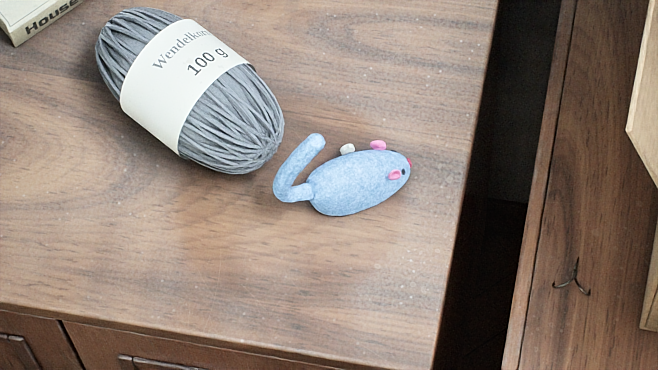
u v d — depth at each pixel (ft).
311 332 4.014
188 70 4.011
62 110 4.289
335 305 4.040
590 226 4.207
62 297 4.078
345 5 4.381
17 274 4.108
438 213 4.127
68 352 4.403
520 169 6.439
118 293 4.076
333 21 4.363
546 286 4.146
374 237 4.108
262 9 4.387
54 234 4.148
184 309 4.052
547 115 4.339
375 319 4.021
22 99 4.307
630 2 4.466
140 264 4.105
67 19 4.399
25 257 4.126
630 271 4.153
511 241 6.873
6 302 4.085
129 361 4.328
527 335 4.096
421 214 4.128
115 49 4.102
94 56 4.350
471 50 4.310
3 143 4.257
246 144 3.999
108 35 4.116
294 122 4.247
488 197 6.705
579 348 4.076
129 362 4.335
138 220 4.154
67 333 4.316
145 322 4.043
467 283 5.906
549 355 4.072
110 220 4.157
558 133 4.316
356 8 4.376
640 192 4.239
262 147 4.028
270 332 4.018
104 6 4.411
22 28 4.322
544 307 4.124
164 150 4.230
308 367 4.143
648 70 3.355
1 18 4.320
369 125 4.234
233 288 4.069
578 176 4.264
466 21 4.346
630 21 4.442
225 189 4.178
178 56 4.027
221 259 4.101
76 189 4.196
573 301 4.127
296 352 3.999
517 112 6.054
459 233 4.806
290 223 4.133
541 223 4.228
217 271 4.089
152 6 4.404
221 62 4.032
